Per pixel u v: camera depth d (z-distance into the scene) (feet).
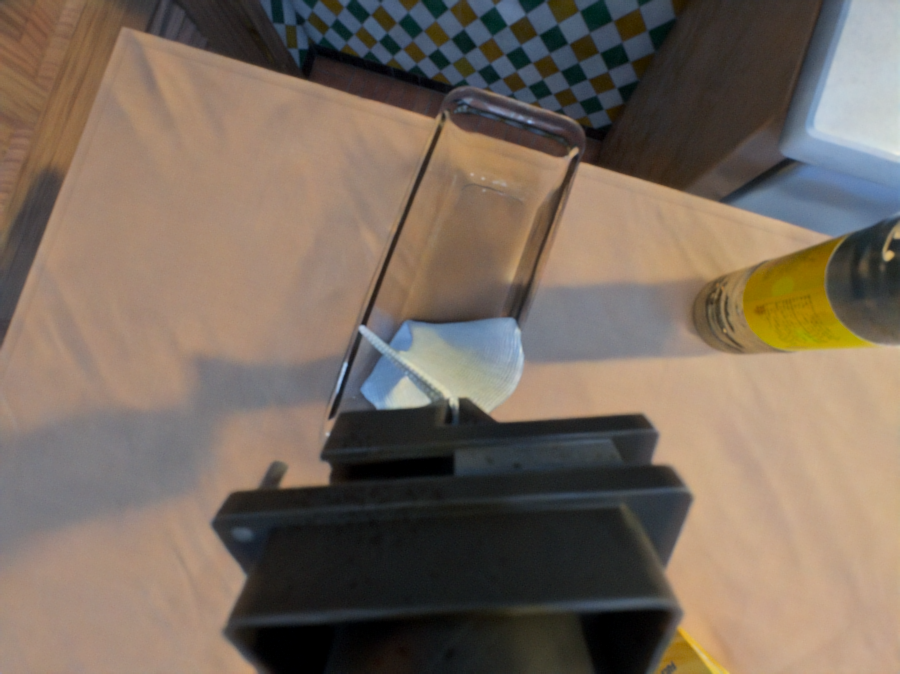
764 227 0.954
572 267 0.970
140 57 1.050
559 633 0.209
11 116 1.927
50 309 1.025
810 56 0.955
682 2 2.391
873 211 1.228
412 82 3.974
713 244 0.958
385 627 0.202
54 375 1.015
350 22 3.465
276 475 0.295
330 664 0.216
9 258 2.110
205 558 0.973
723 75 1.443
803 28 1.027
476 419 0.433
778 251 0.950
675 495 0.234
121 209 1.030
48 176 2.157
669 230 0.964
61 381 1.013
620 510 0.235
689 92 1.758
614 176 0.977
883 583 0.901
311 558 0.225
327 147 1.014
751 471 0.926
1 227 2.033
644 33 2.659
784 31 1.118
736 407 0.935
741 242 0.955
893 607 0.897
